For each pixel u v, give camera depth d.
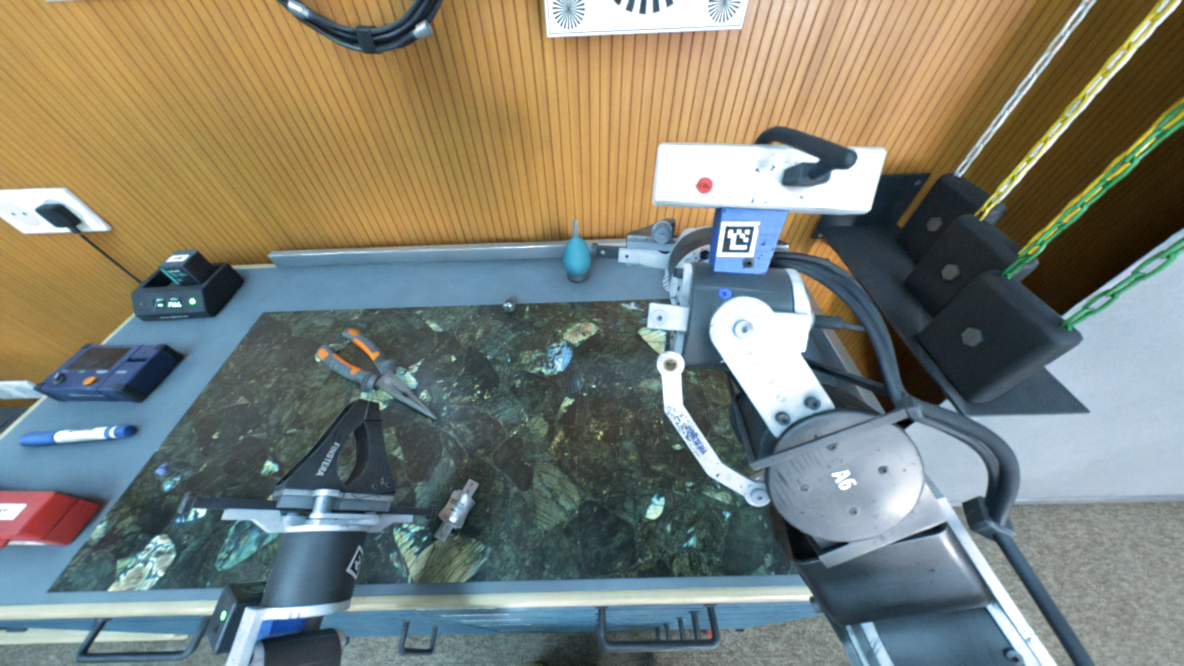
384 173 0.645
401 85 0.546
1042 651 0.169
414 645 1.051
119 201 0.677
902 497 0.160
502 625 0.679
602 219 0.719
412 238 0.745
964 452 0.895
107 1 0.472
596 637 1.050
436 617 0.517
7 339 0.958
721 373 0.546
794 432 0.163
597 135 0.602
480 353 0.585
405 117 0.578
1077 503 1.240
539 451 0.476
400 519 0.332
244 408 0.532
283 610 0.245
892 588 0.177
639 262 0.291
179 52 0.513
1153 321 0.540
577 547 0.403
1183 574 1.105
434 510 0.357
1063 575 1.112
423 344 0.601
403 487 0.451
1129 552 1.145
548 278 0.701
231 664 0.233
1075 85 0.560
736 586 0.377
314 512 0.274
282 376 0.568
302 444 0.493
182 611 0.381
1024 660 0.171
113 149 0.608
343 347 0.602
